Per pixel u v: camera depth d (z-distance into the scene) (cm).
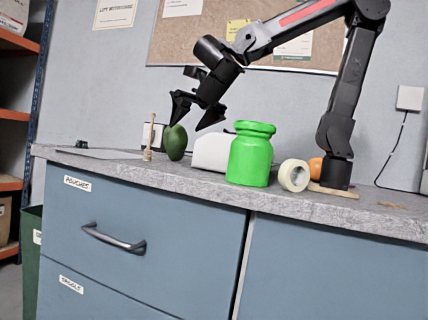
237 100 102.2
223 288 40.1
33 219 91.1
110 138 122.4
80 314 50.6
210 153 51.7
